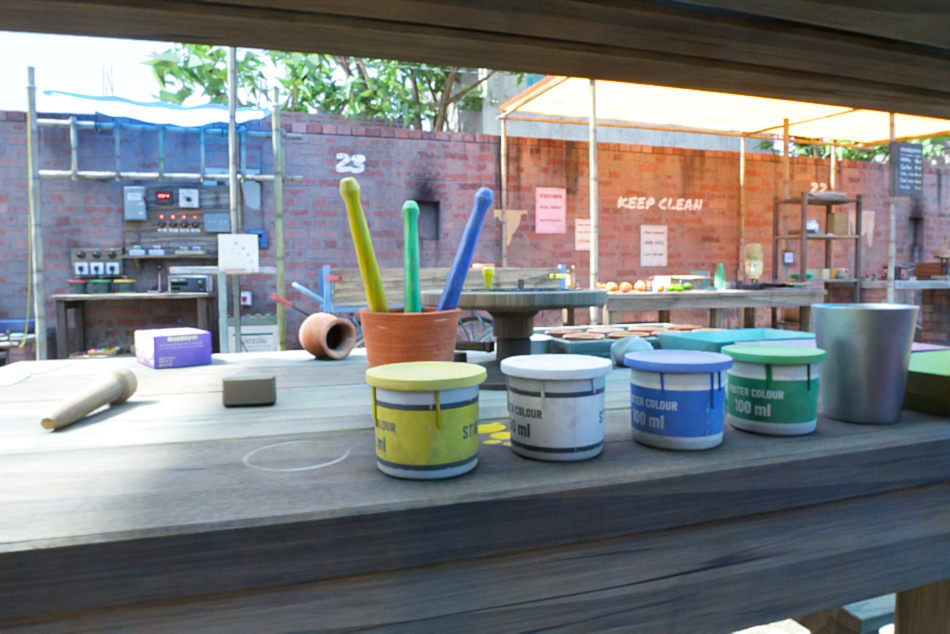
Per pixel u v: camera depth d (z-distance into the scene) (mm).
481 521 303
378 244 5244
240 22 206
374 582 300
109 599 255
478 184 5476
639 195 5960
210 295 4563
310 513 280
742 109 5008
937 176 7151
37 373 709
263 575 273
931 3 191
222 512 280
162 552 260
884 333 416
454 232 5436
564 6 197
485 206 450
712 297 4194
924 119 5244
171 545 261
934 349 593
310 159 5040
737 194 6300
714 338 817
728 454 364
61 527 260
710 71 261
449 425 323
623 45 231
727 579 363
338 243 5147
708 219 6209
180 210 4730
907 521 406
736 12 209
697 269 6205
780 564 375
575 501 318
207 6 197
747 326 5138
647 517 331
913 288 4750
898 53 236
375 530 287
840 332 432
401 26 216
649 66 255
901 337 418
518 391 362
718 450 373
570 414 350
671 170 6052
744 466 349
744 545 366
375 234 5232
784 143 5262
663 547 348
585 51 238
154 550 259
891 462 384
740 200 6251
